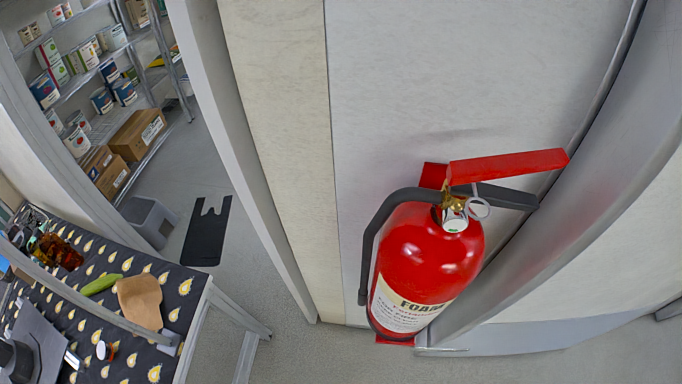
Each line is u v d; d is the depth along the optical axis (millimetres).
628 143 186
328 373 1077
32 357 346
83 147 1241
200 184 1841
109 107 1583
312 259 673
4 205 1460
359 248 591
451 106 300
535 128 295
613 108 207
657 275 335
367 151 375
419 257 290
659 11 108
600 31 179
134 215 1389
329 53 274
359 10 233
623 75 183
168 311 569
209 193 1784
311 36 261
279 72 299
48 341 406
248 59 289
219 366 1070
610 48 187
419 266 290
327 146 379
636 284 371
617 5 150
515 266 423
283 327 1221
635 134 175
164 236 1550
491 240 500
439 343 814
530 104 272
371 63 277
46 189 774
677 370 646
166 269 646
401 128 337
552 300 440
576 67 220
